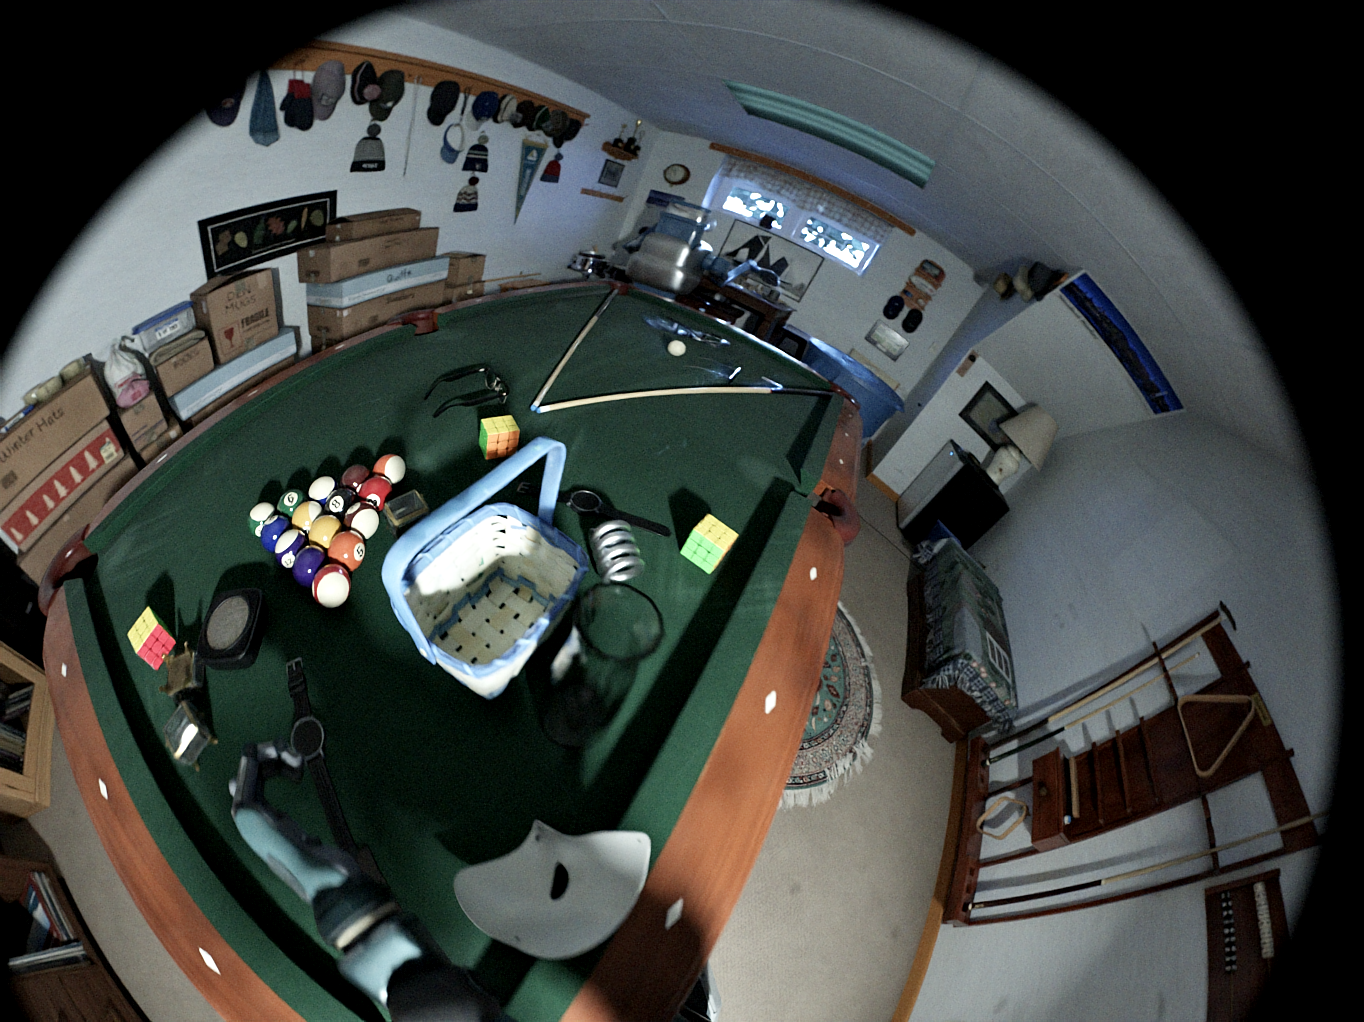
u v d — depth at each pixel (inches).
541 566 18.86
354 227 28.72
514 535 18.31
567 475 25.96
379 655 17.25
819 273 86.54
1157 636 26.08
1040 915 29.60
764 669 21.25
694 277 65.31
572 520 24.19
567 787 17.45
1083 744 37.12
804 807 54.17
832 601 26.19
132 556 12.49
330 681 15.88
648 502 26.84
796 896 47.84
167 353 17.36
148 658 10.75
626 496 26.52
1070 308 24.43
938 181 22.98
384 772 15.18
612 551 20.95
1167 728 20.94
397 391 26.32
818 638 23.77
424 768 15.87
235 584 15.59
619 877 14.00
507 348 33.79
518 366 32.11
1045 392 50.88
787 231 81.71
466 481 23.40
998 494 75.79
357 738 15.34
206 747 11.89
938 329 79.74
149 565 13.08
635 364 38.19
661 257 60.30
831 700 63.85
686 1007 27.45
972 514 83.27
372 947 6.72
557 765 17.75
